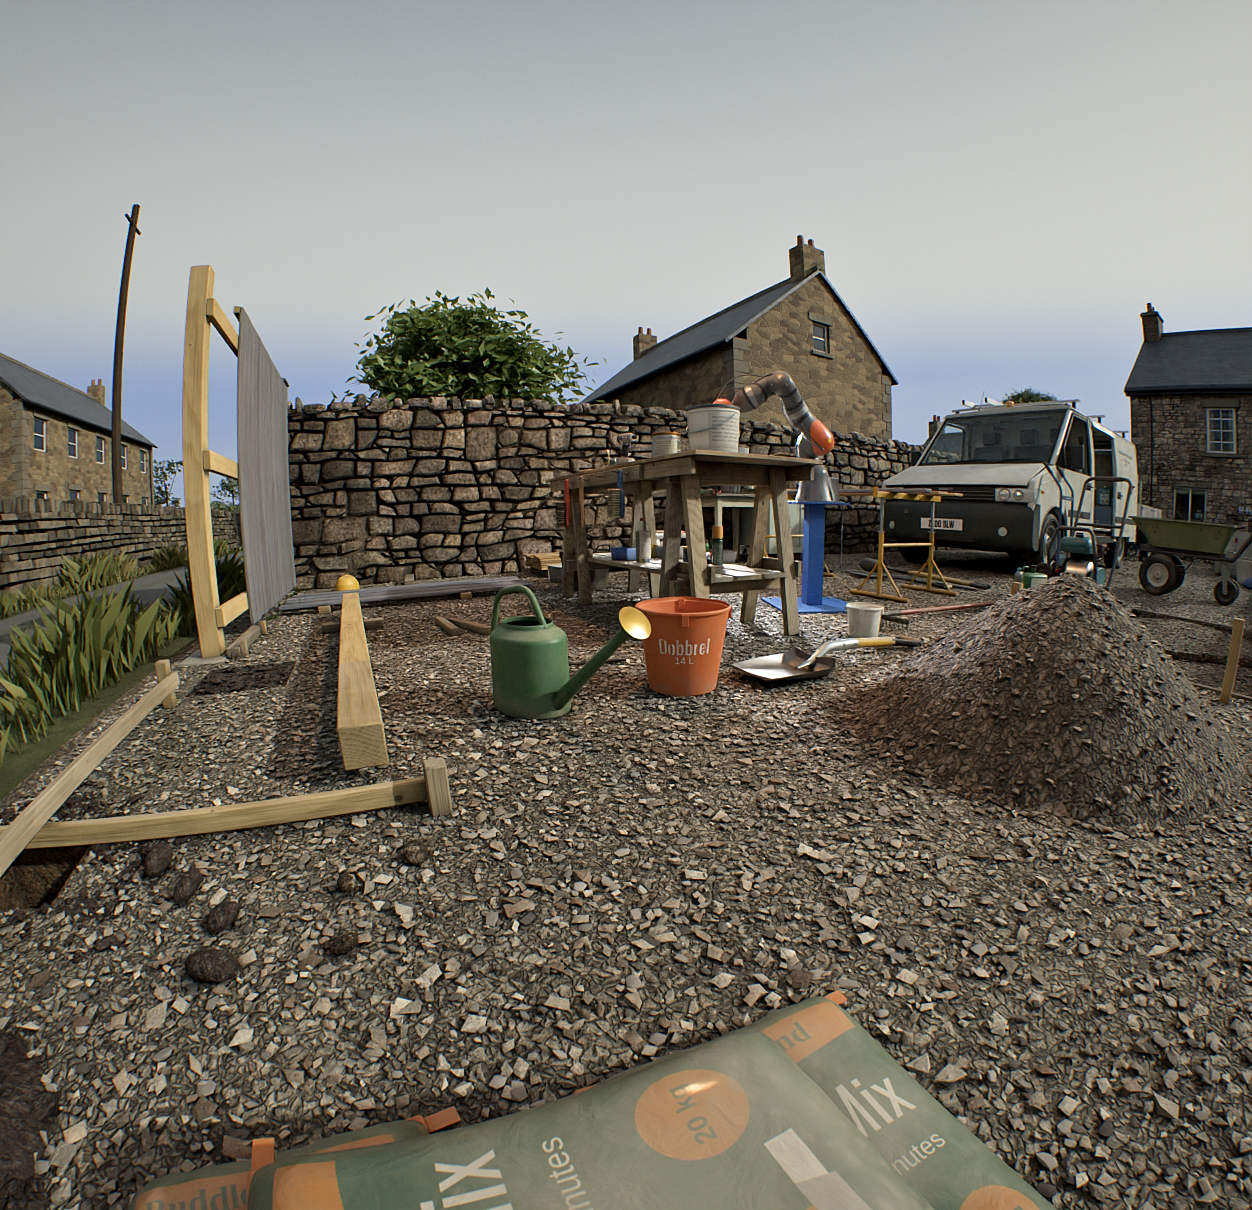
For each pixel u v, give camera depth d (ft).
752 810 3.354
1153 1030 1.225
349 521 15.282
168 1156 0.917
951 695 3.916
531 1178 0.780
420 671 6.553
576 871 2.737
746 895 2.527
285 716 4.918
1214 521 38.012
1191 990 1.310
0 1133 0.641
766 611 10.123
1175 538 11.382
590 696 5.651
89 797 2.938
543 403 17.347
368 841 2.958
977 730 3.540
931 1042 1.529
